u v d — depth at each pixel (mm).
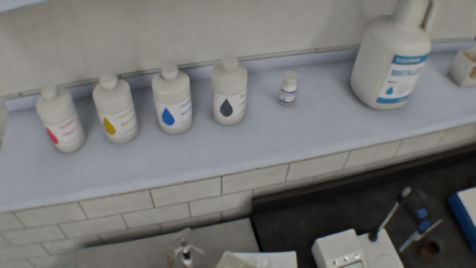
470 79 762
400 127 650
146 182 560
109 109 534
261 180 1065
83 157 574
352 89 707
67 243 1066
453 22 773
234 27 649
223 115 615
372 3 681
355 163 1142
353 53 768
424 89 731
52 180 540
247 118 648
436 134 1157
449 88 740
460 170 1288
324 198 1179
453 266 1023
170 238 1074
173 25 612
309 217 1142
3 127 664
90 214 975
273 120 647
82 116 636
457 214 1126
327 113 666
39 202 528
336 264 956
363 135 633
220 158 586
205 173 582
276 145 609
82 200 917
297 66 756
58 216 944
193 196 1036
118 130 570
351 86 709
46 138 597
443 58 818
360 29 726
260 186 1089
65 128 538
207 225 1193
